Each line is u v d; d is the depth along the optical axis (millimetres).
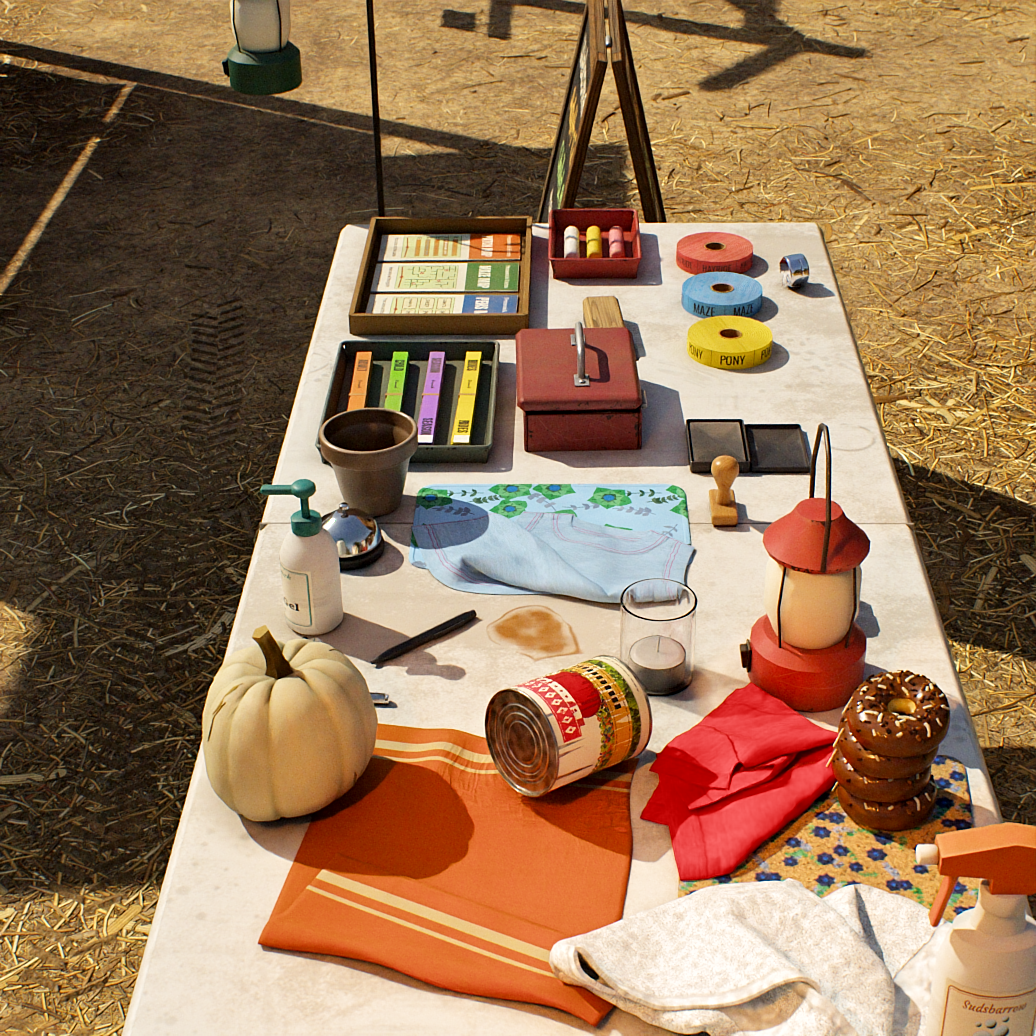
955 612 3253
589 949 1491
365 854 1636
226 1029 1463
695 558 2047
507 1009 1477
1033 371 4051
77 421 3914
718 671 1865
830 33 6226
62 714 3035
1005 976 1311
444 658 1891
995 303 4357
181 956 1532
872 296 4401
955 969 1322
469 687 1848
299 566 1880
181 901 1589
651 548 2059
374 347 2474
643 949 1503
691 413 2340
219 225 4840
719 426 2280
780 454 2240
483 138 5385
